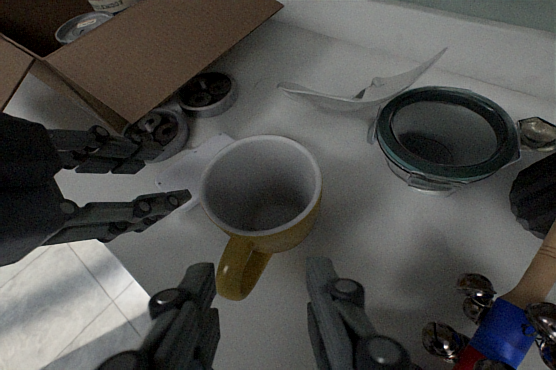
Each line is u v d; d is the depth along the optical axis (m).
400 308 0.224
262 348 0.221
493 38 0.303
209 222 0.289
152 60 0.278
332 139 0.328
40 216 0.134
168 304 0.102
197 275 0.123
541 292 0.161
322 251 0.257
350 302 0.102
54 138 0.175
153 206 0.212
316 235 0.266
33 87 0.475
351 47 0.419
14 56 0.276
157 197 0.219
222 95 0.382
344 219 0.272
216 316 0.138
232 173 0.226
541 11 0.275
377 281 0.237
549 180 0.203
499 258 0.234
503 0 0.287
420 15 0.332
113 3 0.398
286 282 0.247
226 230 0.168
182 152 0.348
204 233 0.283
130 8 0.305
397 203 0.273
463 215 0.258
